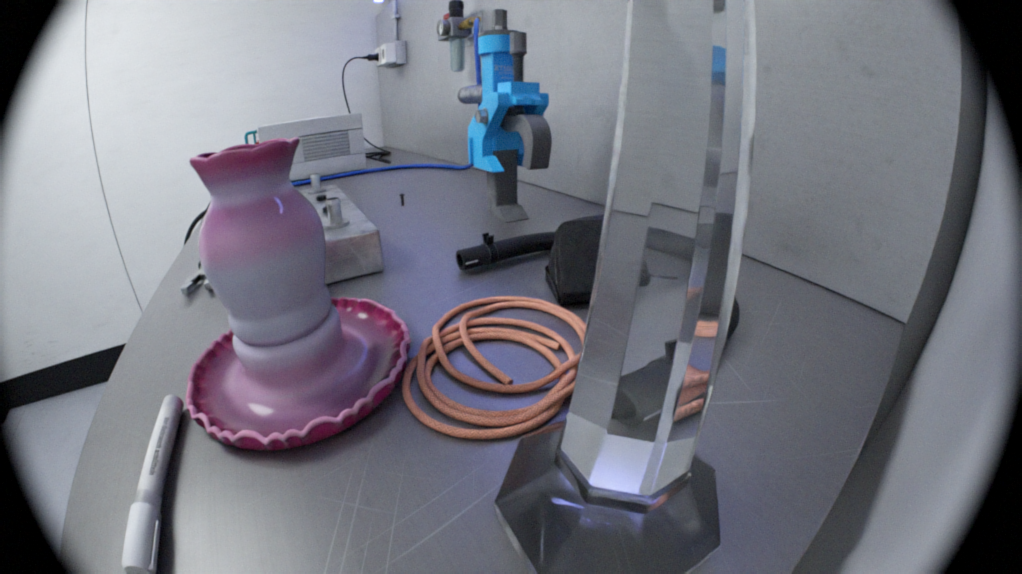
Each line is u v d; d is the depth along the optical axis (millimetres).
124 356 260
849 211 326
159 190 1329
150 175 1282
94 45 897
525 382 257
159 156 1279
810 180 358
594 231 340
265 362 214
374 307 326
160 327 309
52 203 1009
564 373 256
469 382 251
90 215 1155
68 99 910
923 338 317
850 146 306
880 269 306
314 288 227
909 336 335
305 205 216
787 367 253
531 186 823
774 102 367
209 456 182
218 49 1256
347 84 1637
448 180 902
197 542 132
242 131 1459
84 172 1079
